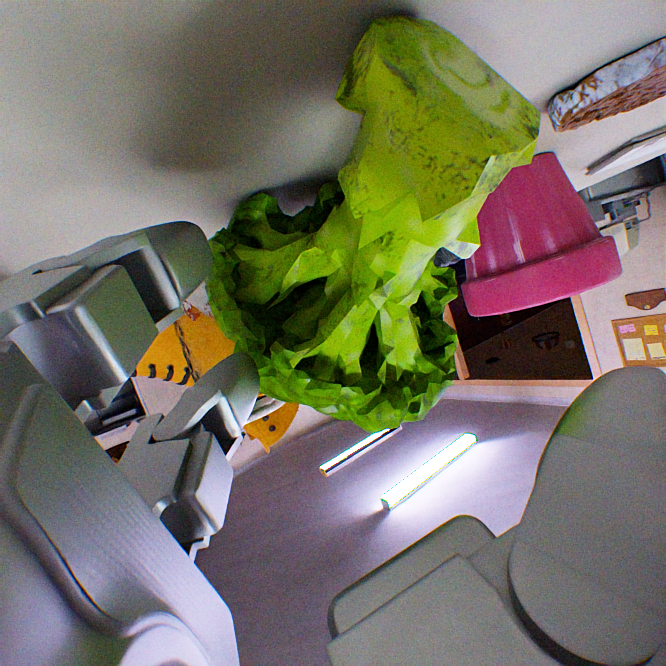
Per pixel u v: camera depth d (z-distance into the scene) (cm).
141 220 17.8
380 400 17.4
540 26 13.3
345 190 12.2
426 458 392.6
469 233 13.0
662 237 292.6
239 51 9.7
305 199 23.0
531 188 31.7
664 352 315.5
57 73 8.5
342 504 358.8
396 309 16.6
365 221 12.5
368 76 9.6
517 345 726.0
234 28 9.0
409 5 10.2
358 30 10.4
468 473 336.2
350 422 607.6
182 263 11.1
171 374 45.5
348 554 282.7
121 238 9.8
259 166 16.5
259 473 520.2
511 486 296.0
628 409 5.7
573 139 31.6
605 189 232.3
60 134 10.4
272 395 18.4
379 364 18.1
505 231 32.7
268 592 271.6
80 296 6.9
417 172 9.9
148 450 11.0
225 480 11.6
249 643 231.4
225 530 388.7
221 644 7.0
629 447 5.1
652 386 6.1
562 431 5.8
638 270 312.8
